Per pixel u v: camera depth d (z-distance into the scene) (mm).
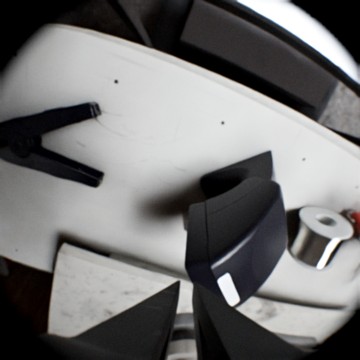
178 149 232
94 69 185
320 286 406
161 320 52
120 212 274
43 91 191
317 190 271
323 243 234
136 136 222
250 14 198
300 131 227
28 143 192
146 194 262
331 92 935
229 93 204
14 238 294
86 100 200
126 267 270
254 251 137
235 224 143
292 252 282
